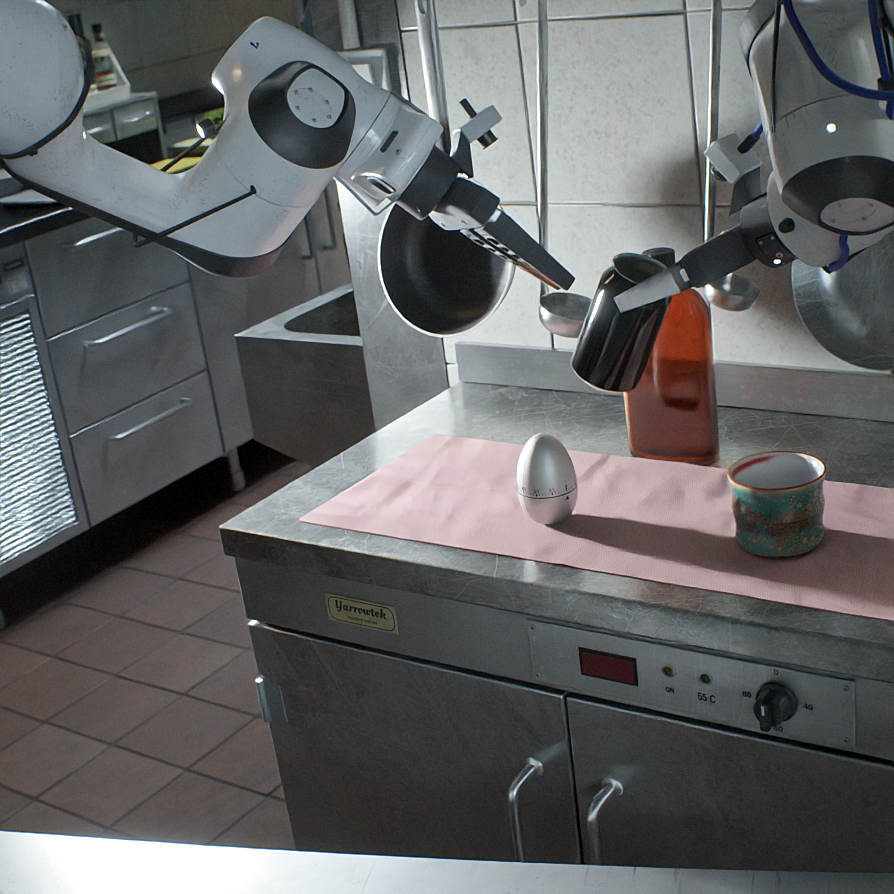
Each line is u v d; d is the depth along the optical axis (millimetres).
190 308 3668
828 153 970
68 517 3421
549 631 1257
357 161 1195
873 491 1316
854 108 972
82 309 3375
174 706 2931
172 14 4262
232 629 3222
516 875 1101
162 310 3583
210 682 3006
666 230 1550
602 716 1261
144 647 3194
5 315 3192
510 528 1347
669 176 1524
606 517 1341
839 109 973
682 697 1201
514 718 1323
